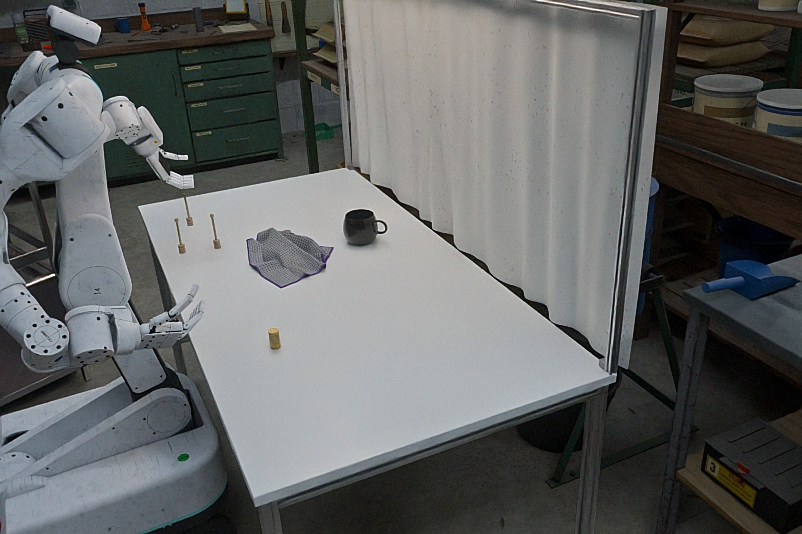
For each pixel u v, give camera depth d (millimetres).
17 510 1768
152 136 2172
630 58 1349
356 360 1643
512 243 1878
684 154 2517
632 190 1375
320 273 2032
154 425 1957
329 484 1360
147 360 1920
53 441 2009
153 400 1929
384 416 1462
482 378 1563
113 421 1911
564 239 1651
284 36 5537
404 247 2160
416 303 1861
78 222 1654
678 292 2892
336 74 3067
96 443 1899
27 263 2605
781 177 2191
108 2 4980
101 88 4581
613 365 1552
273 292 1945
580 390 1532
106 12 4998
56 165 1432
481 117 1861
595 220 1538
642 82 1278
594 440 1635
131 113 2071
